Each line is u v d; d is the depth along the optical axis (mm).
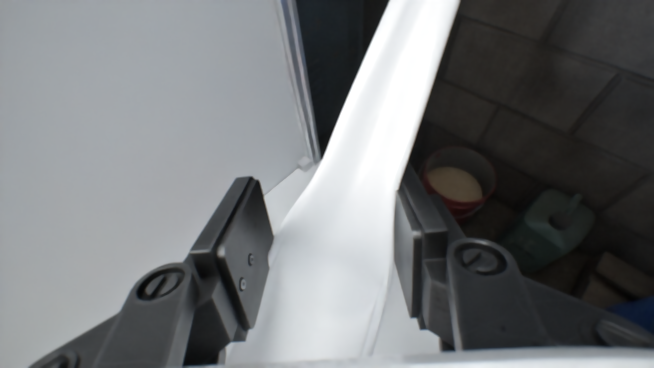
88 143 255
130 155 288
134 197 318
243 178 96
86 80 229
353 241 94
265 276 96
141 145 290
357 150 85
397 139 80
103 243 323
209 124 333
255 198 93
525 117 1010
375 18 1183
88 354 54
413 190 77
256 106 367
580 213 1008
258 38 315
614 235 1053
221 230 71
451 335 63
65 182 260
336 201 89
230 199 84
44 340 340
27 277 284
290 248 103
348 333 108
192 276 63
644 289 1002
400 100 82
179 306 55
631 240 1020
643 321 751
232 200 84
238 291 73
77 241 300
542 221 988
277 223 458
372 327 94
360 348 98
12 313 294
